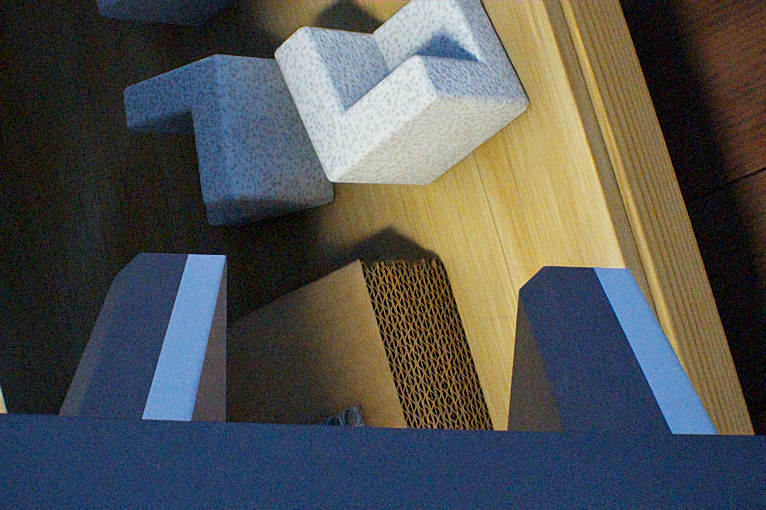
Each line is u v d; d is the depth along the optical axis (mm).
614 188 826
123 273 141
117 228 1040
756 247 988
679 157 1020
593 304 135
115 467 77
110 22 1043
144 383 114
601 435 82
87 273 1059
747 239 991
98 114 1051
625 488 77
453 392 848
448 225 877
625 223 823
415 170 856
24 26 1098
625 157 835
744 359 993
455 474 78
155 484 76
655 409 113
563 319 131
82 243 1062
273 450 79
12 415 81
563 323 130
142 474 76
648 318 132
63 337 1075
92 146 1055
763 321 985
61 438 79
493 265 859
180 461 78
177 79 895
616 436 81
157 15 956
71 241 1069
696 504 76
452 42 842
